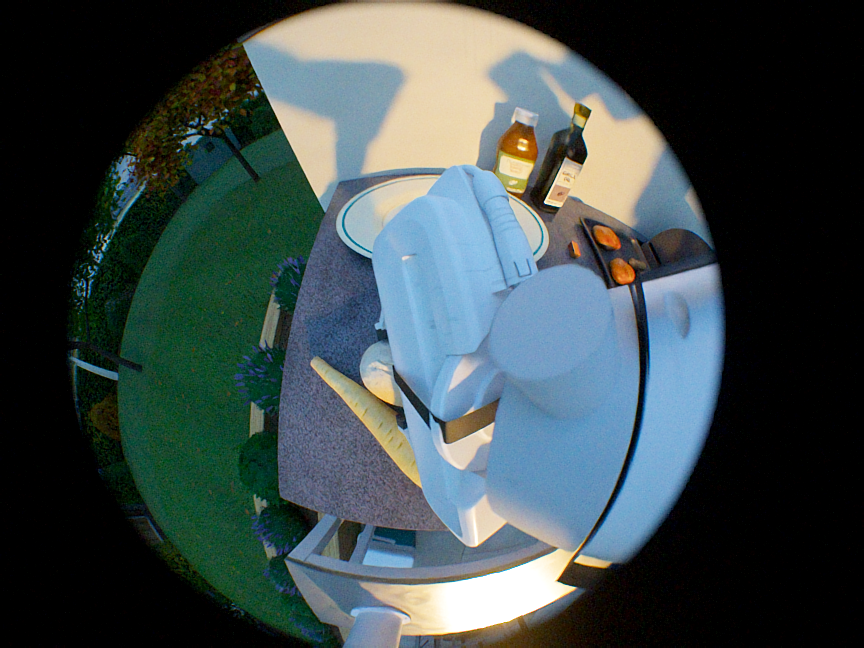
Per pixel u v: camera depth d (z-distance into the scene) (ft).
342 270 0.960
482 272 0.205
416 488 0.620
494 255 0.192
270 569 1.005
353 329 0.854
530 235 0.825
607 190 0.722
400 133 0.878
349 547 1.995
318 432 0.733
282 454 0.711
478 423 0.198
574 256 0.819
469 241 0.204
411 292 0.297
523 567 0.360
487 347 0.233
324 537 0.873
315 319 0.893
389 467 0.661
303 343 0.864
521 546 1.981
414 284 0.286
